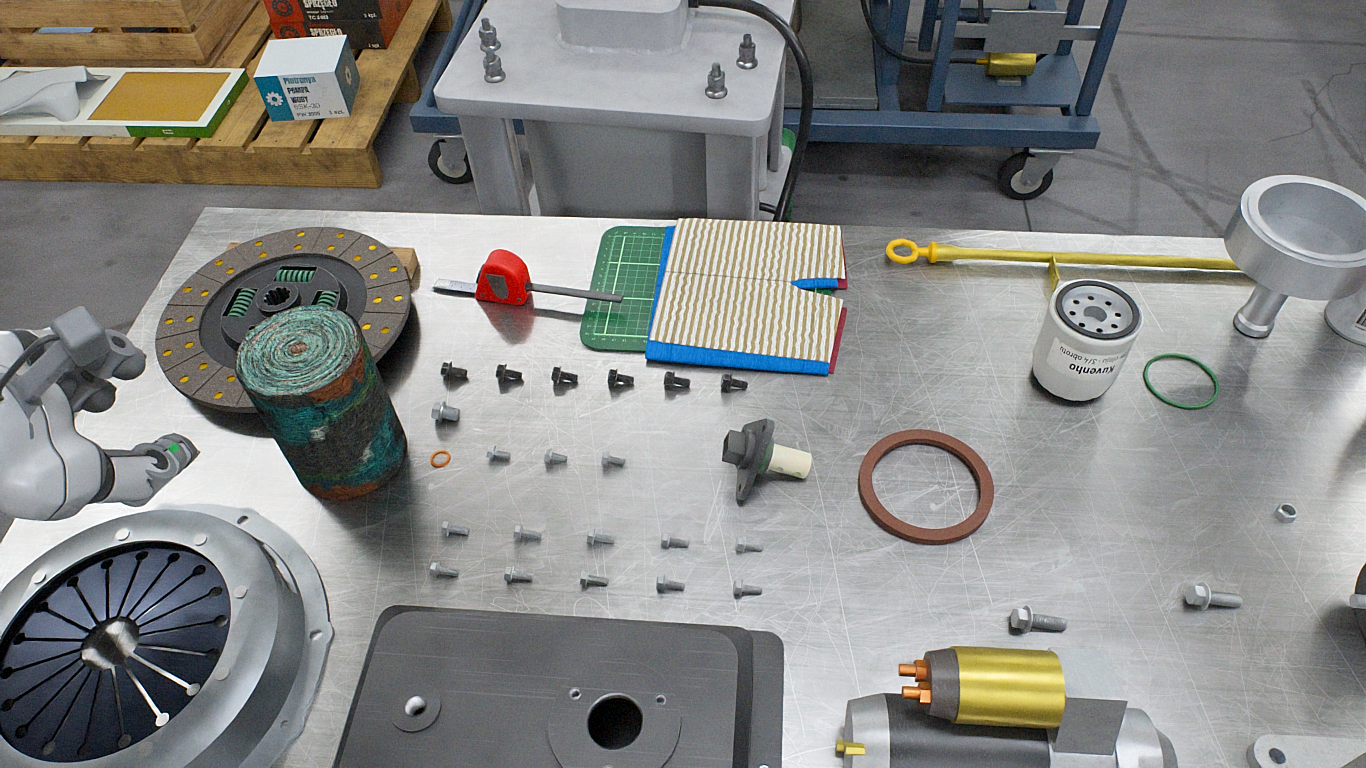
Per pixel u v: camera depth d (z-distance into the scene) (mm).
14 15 2500
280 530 788
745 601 740
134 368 568
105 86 2497
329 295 922
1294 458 808
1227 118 2525
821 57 2353
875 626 723
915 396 864
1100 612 724
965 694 575
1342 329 891
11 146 2420
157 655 681
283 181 2441
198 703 656
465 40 1284
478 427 856
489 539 782
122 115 2407
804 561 761
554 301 955
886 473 812
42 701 662
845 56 2353
